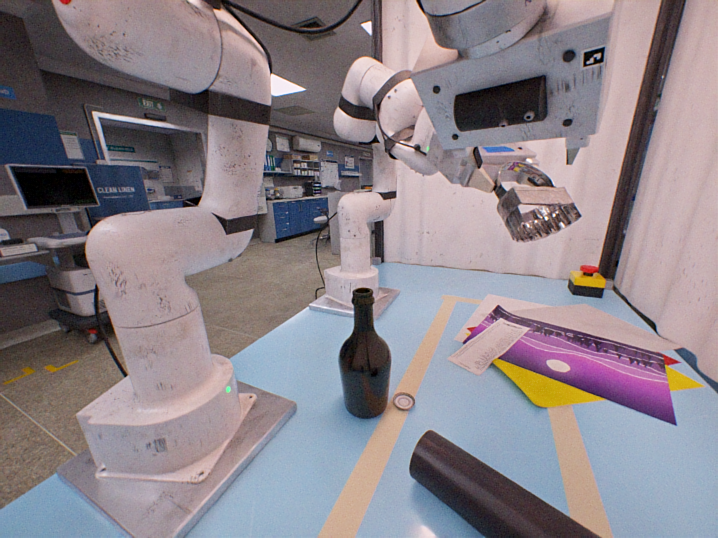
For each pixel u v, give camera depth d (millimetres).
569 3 162
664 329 575
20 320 2333
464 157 295
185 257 298
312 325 660
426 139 474
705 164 533
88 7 181
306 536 265
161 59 214
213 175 348
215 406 324
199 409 307
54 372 1922
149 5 192
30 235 2333
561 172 850
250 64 277
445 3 154
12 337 2300
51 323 2493
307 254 4976
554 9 166
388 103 514
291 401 410
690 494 293
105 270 256
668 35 662
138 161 6948
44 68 3120
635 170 749
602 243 856
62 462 1285
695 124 564
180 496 288
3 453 1340
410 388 450
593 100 186
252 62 279
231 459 325
